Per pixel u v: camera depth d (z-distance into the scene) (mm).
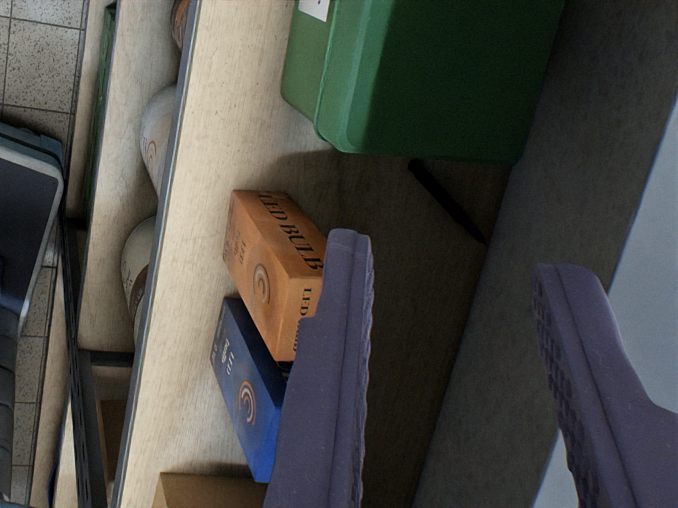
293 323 384
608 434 86
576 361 98
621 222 436
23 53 1347
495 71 382
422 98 377
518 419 505
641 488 78
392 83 371
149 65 852
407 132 381
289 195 496
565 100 490
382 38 362
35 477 1487
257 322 419
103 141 868
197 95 460
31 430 1597
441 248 537
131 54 843
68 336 1024
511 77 385
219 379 493
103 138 867
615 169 444
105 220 899
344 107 371
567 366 99
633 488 79
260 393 421
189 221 486
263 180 488
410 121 380
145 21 835
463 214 517
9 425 984
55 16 1340
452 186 523
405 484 602
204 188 481
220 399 535
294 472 92
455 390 576
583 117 473
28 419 1587
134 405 532
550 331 111
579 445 92
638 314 120
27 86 1367
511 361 517
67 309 1076
